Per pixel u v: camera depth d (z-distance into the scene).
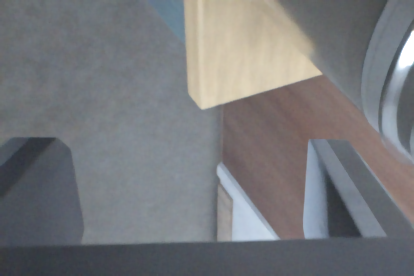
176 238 2.158
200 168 1.944
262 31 0.511
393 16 0.319
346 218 0.075
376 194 0.080
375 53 0.336
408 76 0.322
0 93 1.325
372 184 0.084
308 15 0.378
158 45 1.485
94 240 1.891
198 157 1.897
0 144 1.422
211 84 0.521
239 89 0.547
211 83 0.520
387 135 0.370
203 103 0.532
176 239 2.163
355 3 0.338
